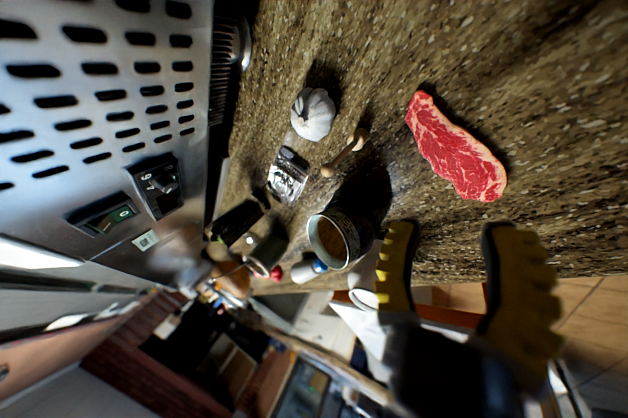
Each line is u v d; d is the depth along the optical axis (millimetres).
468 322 325
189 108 141
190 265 701
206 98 146
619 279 847
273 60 205
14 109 74
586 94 120
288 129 255
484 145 156
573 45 112
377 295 105
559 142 139
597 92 118
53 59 72
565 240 177
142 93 123
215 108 182
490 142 159
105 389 2063
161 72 106
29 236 120
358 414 3396
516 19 115
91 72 94
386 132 195
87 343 1822
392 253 119
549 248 189
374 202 234
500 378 60
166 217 248
